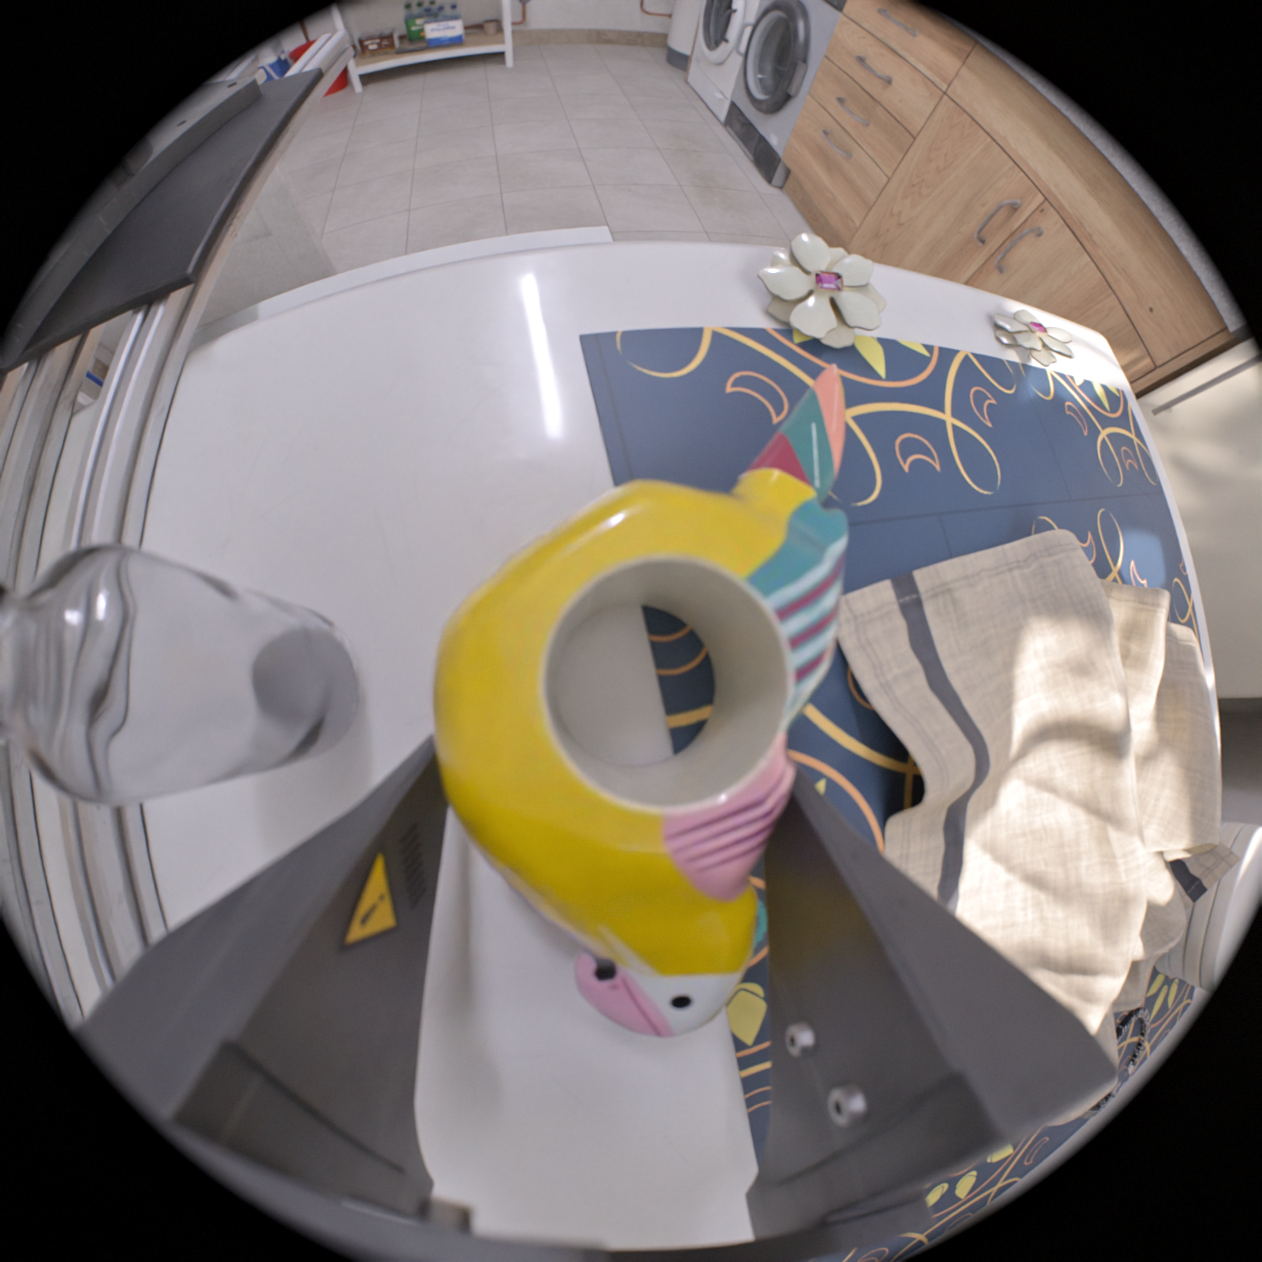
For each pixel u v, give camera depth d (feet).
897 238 2.851
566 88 4.230
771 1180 0.167
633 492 0.245
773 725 0.241
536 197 3.723
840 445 0.325
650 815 0.217
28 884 0.224
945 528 0.423
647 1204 0.288
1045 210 1.552
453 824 0.339
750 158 4.216
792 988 0.212
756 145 3.963
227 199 0.301
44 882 0.244
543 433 0.390
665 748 0.367
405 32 3.642
